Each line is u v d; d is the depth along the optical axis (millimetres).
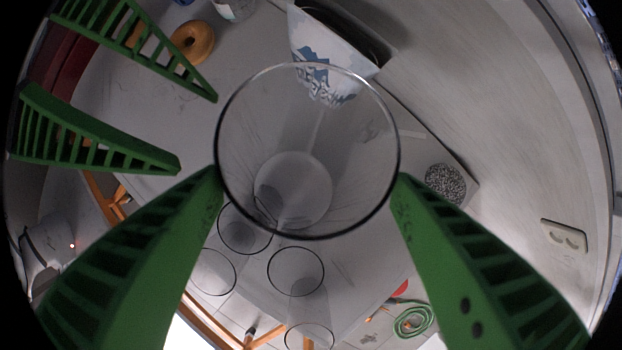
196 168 423
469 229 65
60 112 60
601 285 134
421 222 73
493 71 193
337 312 454
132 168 93
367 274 450
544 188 254
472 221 65
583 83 100
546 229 300
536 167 242
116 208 948
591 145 118
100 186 1136
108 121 406
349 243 444
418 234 74
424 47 250
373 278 451
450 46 215
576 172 167
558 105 143
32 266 177
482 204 524
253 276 441
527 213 351
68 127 63
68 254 374
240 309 1221
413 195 80
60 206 399
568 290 340
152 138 415
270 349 1248
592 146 117
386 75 384
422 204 74
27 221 548
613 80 52
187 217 64
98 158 84
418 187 88
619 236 83
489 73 201
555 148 185
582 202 178
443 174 405
